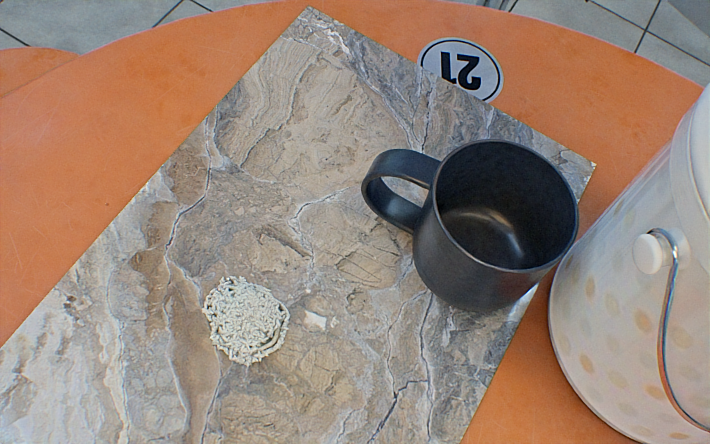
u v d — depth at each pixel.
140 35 0.547
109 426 0.407
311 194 0.500
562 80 0.589
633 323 0.384
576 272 0.446
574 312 0.440
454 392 0.447
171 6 1.554
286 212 0.491
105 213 0.472
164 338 0.437
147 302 0.446
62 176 0.480
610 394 0.428
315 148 0.519
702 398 0.375
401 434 0.430
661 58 1.705
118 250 0.459
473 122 0.552
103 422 0.408
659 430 0.423
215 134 0.512
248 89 0.535
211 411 0.420
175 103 0.521
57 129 0.497
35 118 0.498
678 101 0.598
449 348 0.461
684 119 0.355
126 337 0.433
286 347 0.445
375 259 0.484
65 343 0.426
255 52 0.555
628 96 0.592
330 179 0.508
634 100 0.591
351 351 0.450
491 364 0.460
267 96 0.535
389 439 0.428
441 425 0.436
